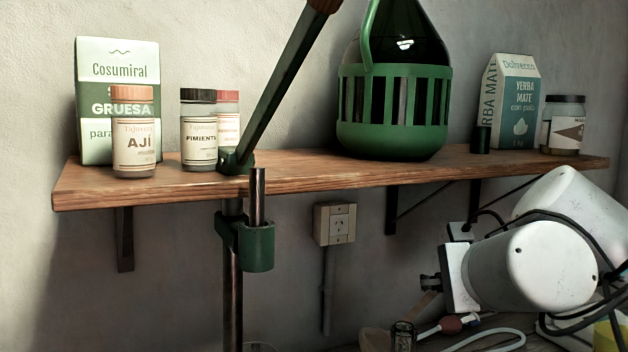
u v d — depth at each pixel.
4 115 0.609
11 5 0.593
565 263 0.457
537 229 0.470
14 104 0.612
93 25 0.639
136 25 0.664
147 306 0.742
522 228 0.475
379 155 0.678
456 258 0.599
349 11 0.821
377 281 0.959
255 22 0.745
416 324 1.034
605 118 1.233
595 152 1.239
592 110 1.201
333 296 0.913
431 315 1.052
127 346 0.738
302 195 0.840
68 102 0.641
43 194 0.646
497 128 0.885
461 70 0.968
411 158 0.681
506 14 1.000
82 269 0.687
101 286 0.703
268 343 0.861
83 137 0.545
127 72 0.555
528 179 1.129
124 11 0.654
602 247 0.490
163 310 0.755
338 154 0.744
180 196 0.469
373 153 0.680
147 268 0.731
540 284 0.449
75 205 0.425
